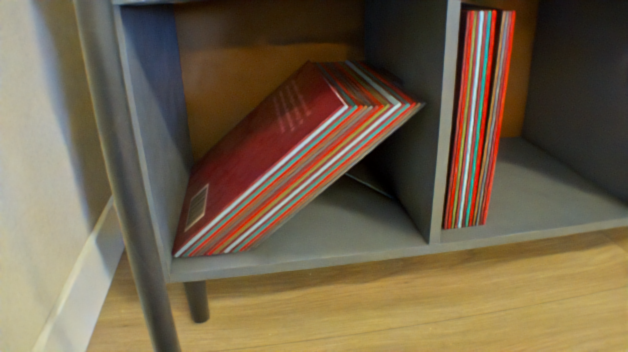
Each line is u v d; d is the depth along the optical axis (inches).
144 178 21.02
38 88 22.51
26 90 21.15
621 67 27.62
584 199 29.22
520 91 38.69
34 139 21.75
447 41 20.57
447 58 20.90
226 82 34.64
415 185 26.55
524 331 24.72
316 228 27.15
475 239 25.49
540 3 35.33
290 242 25.84
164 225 23.50
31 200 20.93
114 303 27.98
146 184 21.15
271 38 33.81
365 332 25.36
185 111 34.54
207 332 25.64
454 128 24.05
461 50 22.44
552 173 33.12
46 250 22.01
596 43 29.65
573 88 32.68
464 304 27.12
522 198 29.70
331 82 27.29
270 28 33.49
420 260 31.50
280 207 24.24
